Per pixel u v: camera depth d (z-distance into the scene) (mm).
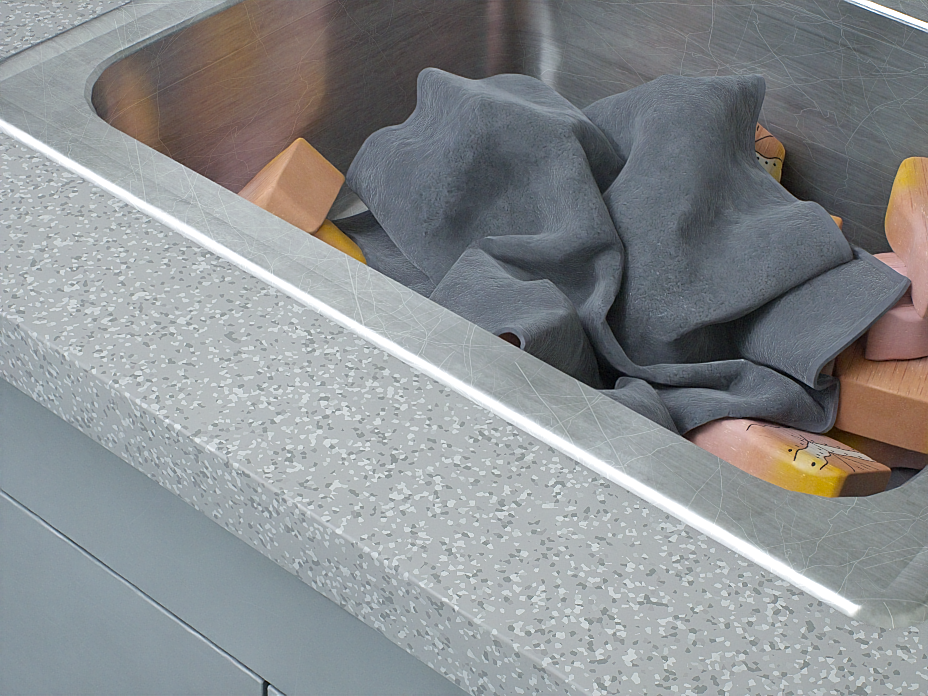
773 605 625
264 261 765
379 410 698
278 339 730
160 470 710
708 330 934
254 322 738
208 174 989
